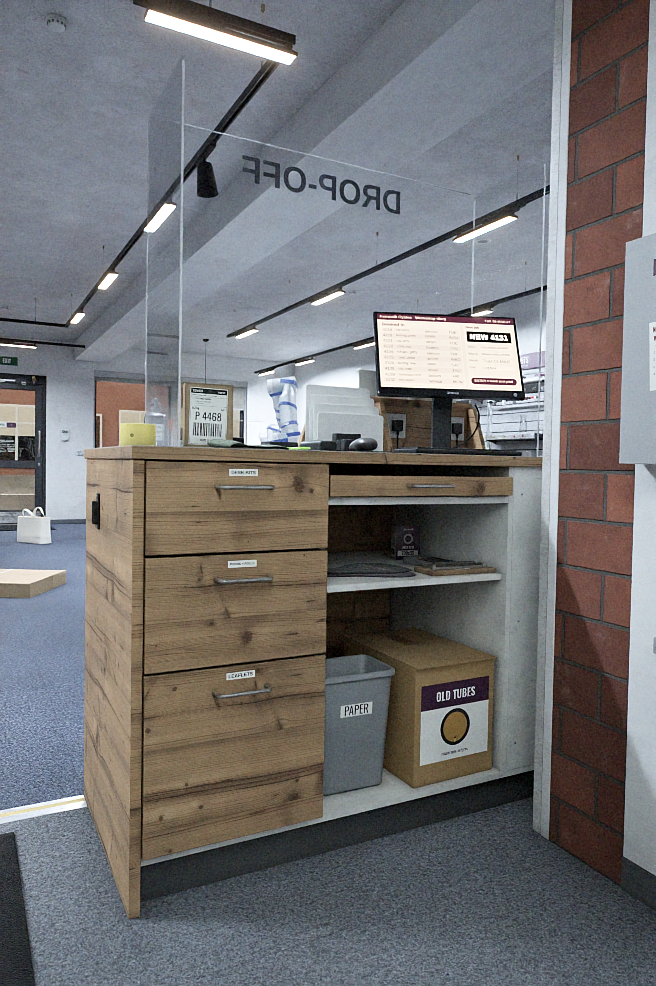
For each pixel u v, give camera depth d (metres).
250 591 1.646
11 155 4.292
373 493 1.792
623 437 1.597
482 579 2.016
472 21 2.493
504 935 1.519
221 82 3.425
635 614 1.665
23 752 2.422
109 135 4.005
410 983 1.373
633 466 1.673
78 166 4.435
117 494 1.671
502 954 1.460
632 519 1.675
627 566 1.687
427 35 2.658
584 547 1.804
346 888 1.678
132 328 8.379
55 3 2.855
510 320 2.349
